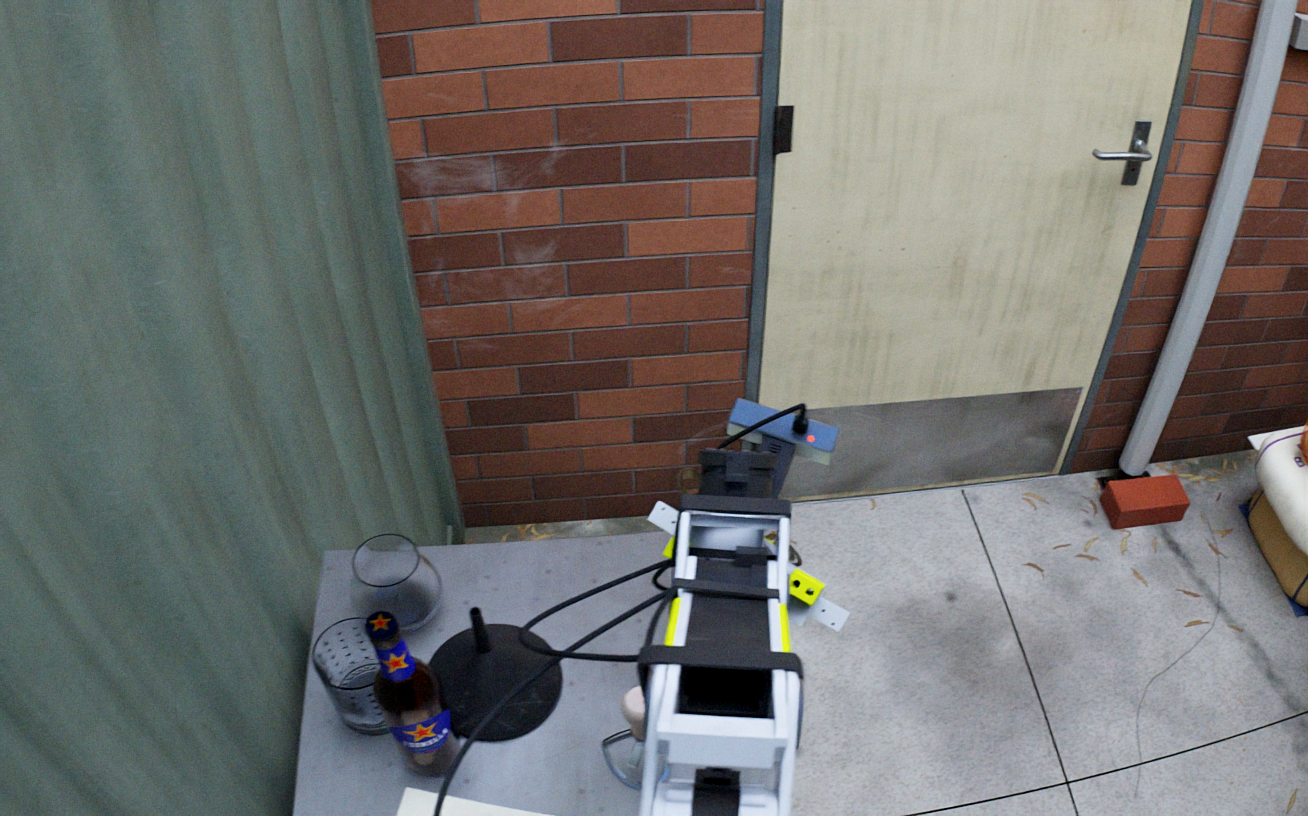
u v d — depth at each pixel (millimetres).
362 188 1641
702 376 2215
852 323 2148
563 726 940
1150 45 1731
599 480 2405
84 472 646
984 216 1987
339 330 1436
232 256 999
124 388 699
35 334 570
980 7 1675
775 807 482
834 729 2025
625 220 1935
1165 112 1836
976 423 2388
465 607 1052
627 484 2422
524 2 1623
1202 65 1763
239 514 973
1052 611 2224
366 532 1582
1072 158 1903
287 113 1187
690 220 1948
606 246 1971
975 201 1961
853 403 2306
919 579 2323
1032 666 2111
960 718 2023
